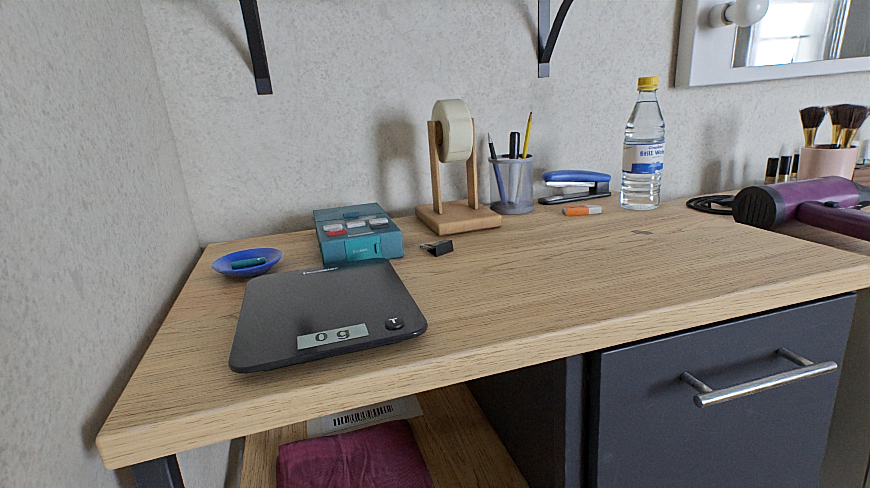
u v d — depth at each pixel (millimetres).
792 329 528
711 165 1116
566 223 767
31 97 369
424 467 719
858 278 536
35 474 305
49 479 318
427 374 404
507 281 553
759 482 586
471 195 811
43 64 396
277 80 794
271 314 467
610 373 466
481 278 567
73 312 377
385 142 875
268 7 762
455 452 752
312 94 816
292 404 374
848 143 895
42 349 330
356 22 806
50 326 344
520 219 809
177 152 778
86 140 450
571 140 989
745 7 874
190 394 378
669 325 472
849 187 779
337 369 397
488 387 794
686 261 577
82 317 390
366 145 866
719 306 485
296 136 826
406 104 867
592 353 472
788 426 573
